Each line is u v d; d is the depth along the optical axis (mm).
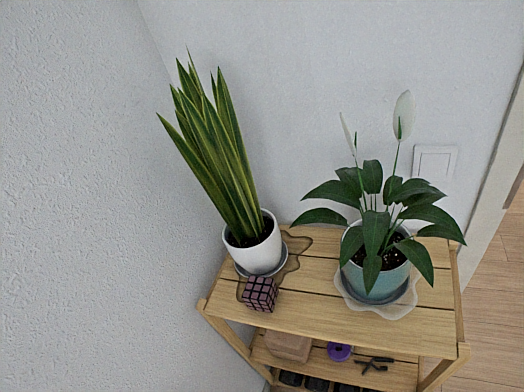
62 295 374
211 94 556
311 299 586
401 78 408
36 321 337
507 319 1093
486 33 317
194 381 697
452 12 316
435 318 475
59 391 363
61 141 360
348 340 502
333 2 360
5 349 299
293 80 479
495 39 318
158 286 568
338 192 440
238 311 615
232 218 579
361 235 383
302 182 657
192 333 684
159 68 521
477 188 496
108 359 450
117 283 470
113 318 462
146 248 533
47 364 349
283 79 483
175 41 487
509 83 348
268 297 560
